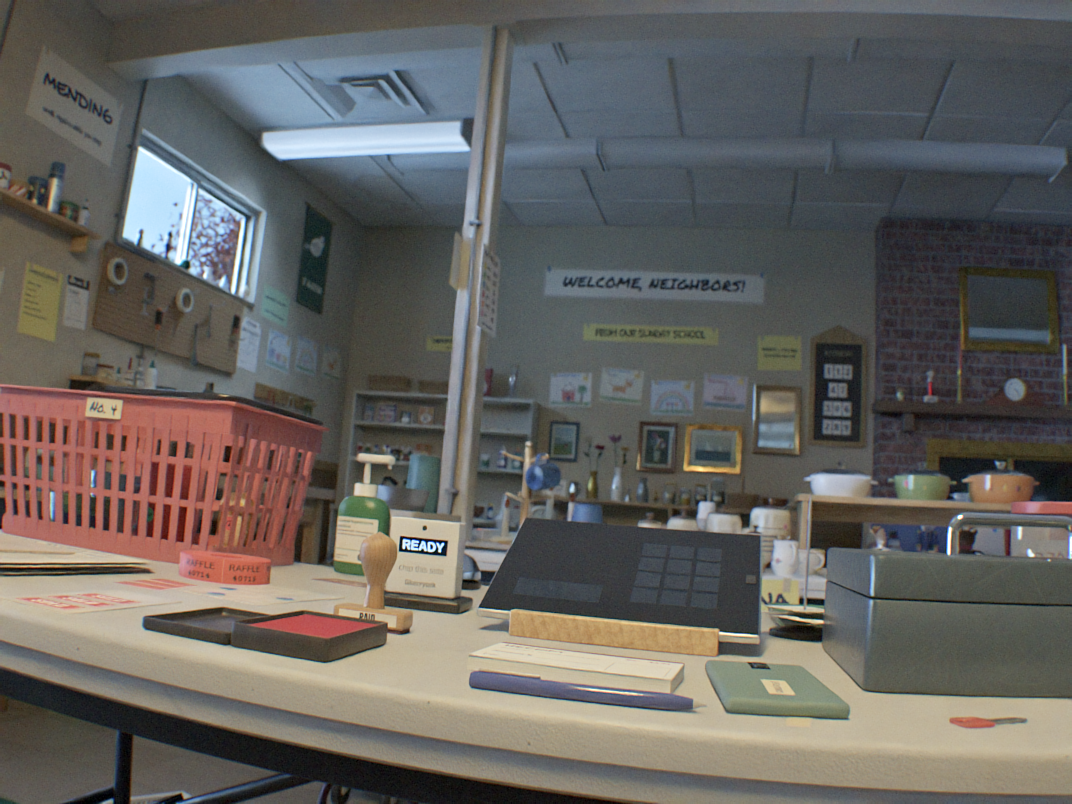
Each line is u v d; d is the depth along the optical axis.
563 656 0.591
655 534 0.879
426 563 0.897
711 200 5.322
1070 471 4.899
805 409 5.451
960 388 4.876
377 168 5.256
